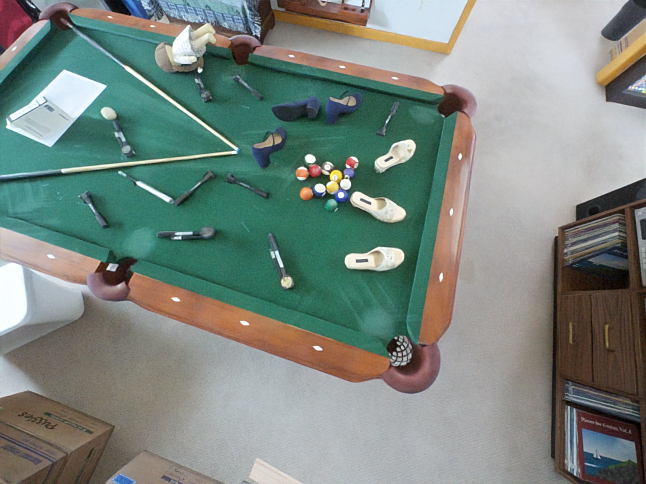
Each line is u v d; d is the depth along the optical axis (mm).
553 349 1505
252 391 1463
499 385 1455
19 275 1258
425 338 807
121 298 870
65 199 1032
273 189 1032
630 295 1175
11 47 1264
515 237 1737
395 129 1119
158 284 875
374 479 1326
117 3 2343
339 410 1427
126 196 1032
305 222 984
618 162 1914
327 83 1211
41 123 1094
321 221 984
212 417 1425
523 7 2488
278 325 826
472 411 1416
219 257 944
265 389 1466
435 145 1089
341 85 1206
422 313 830
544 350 1510
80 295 1641
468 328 1555
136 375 1499
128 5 2345
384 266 874
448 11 2014
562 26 2394
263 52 1227
